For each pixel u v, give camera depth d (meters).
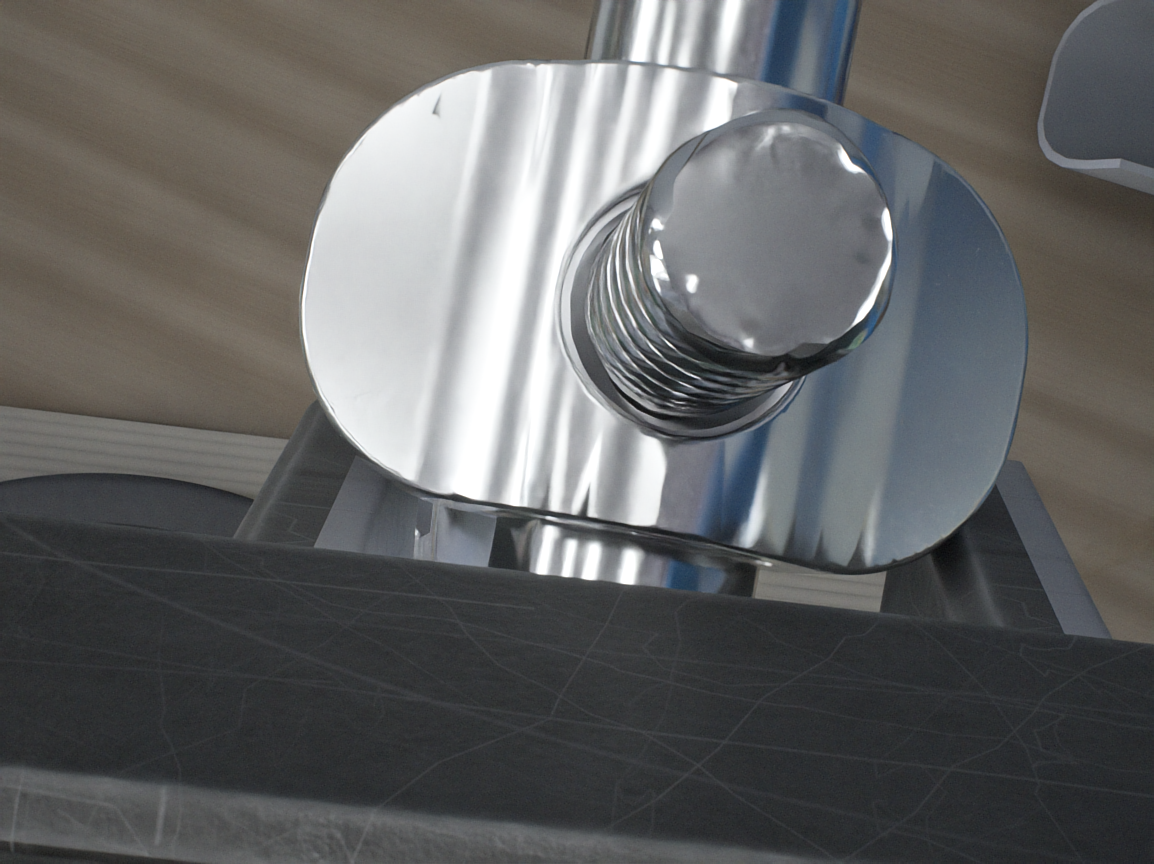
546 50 0.553
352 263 0.143
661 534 0.132
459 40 0.554
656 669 0.098
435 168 0.142
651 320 0.110
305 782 0.087
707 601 0.105
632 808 0.088
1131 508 0.528
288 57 0.556
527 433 0.135
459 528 0.183
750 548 0.134
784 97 0.135
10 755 0.087
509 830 0.086
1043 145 0.522
